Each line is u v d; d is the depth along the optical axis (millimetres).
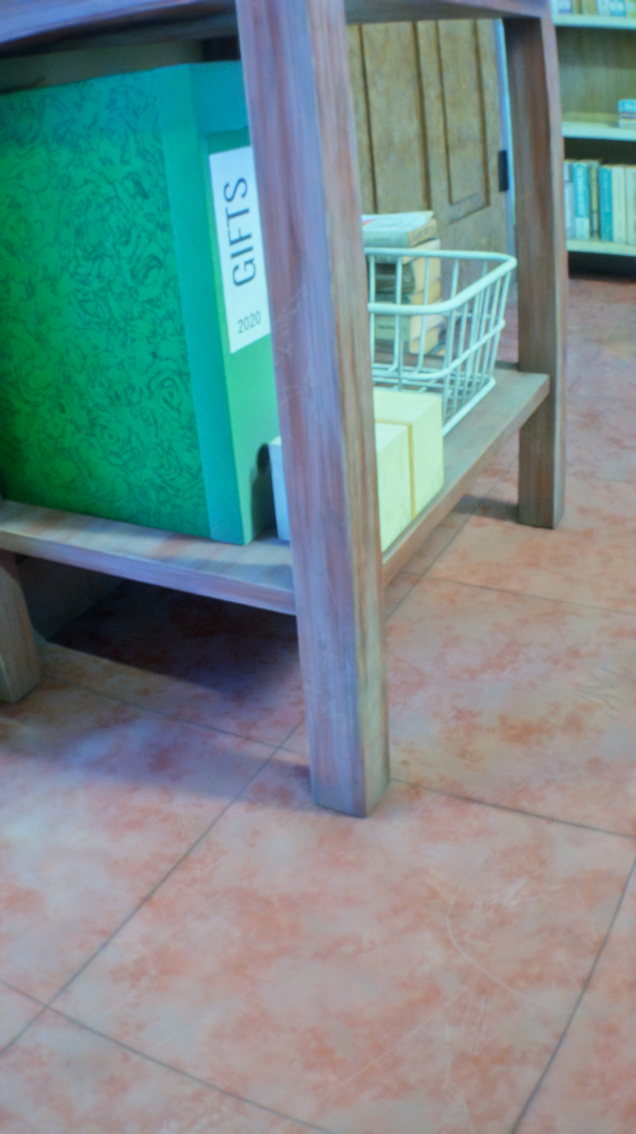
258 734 811
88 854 697
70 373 739
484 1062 499
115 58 923
